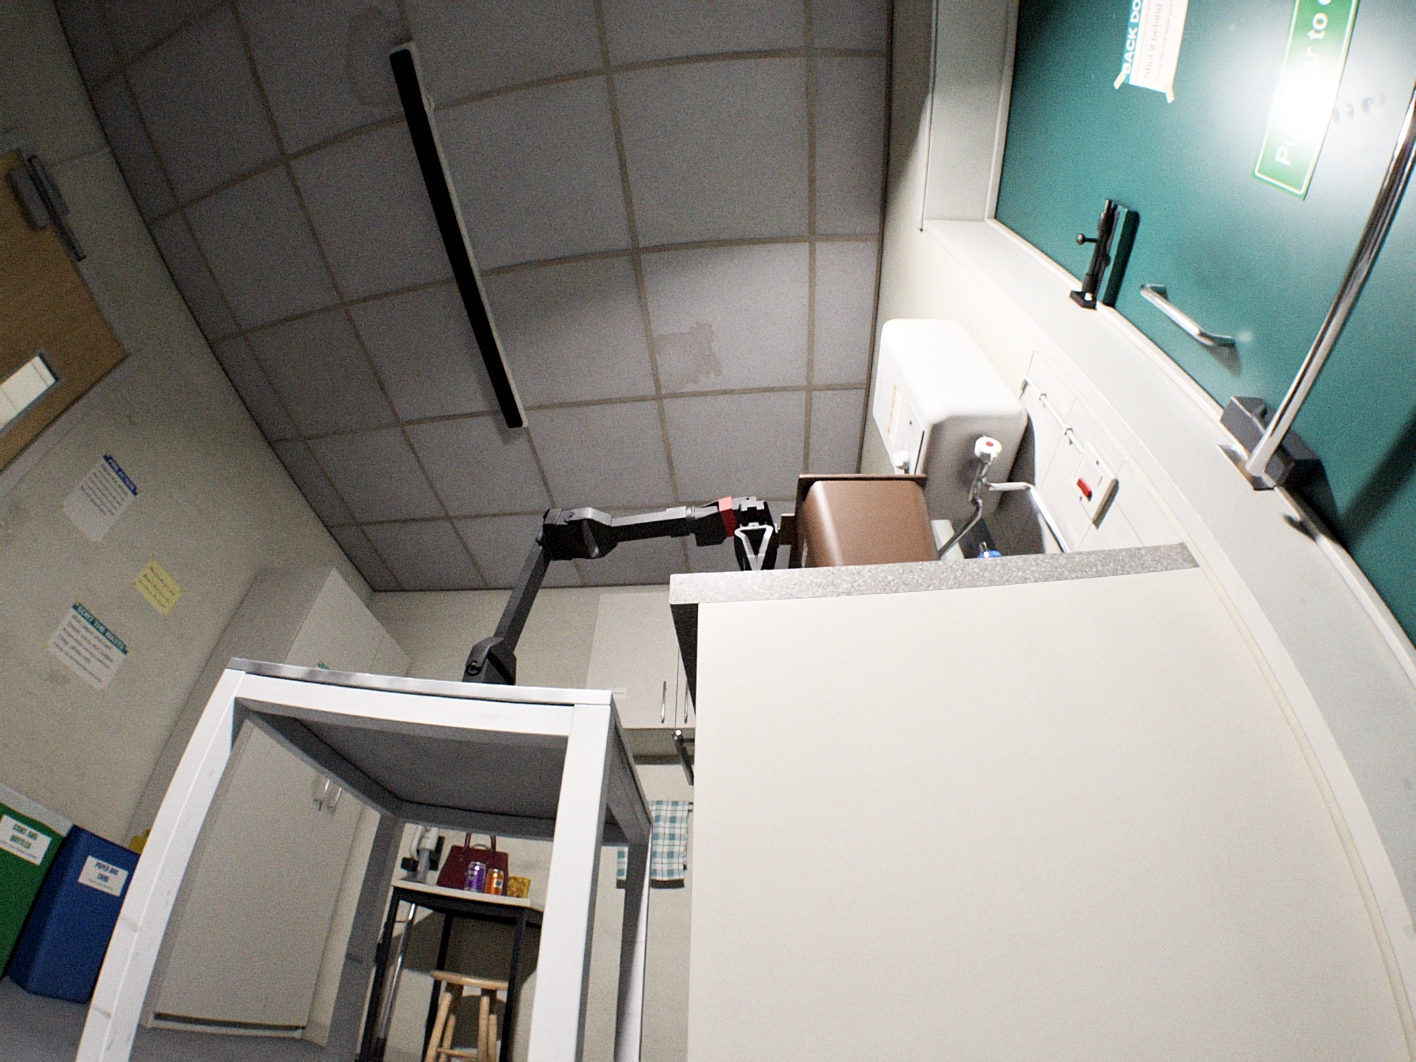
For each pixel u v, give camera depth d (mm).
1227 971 244
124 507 1543
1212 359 626
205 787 431
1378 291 334
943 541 1781
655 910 1903
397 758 665
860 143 1480
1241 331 559
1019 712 430
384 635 2597
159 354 1678
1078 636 472
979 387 925
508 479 2528
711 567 2952
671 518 928
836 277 1815
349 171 1501
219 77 1187
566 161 1541
